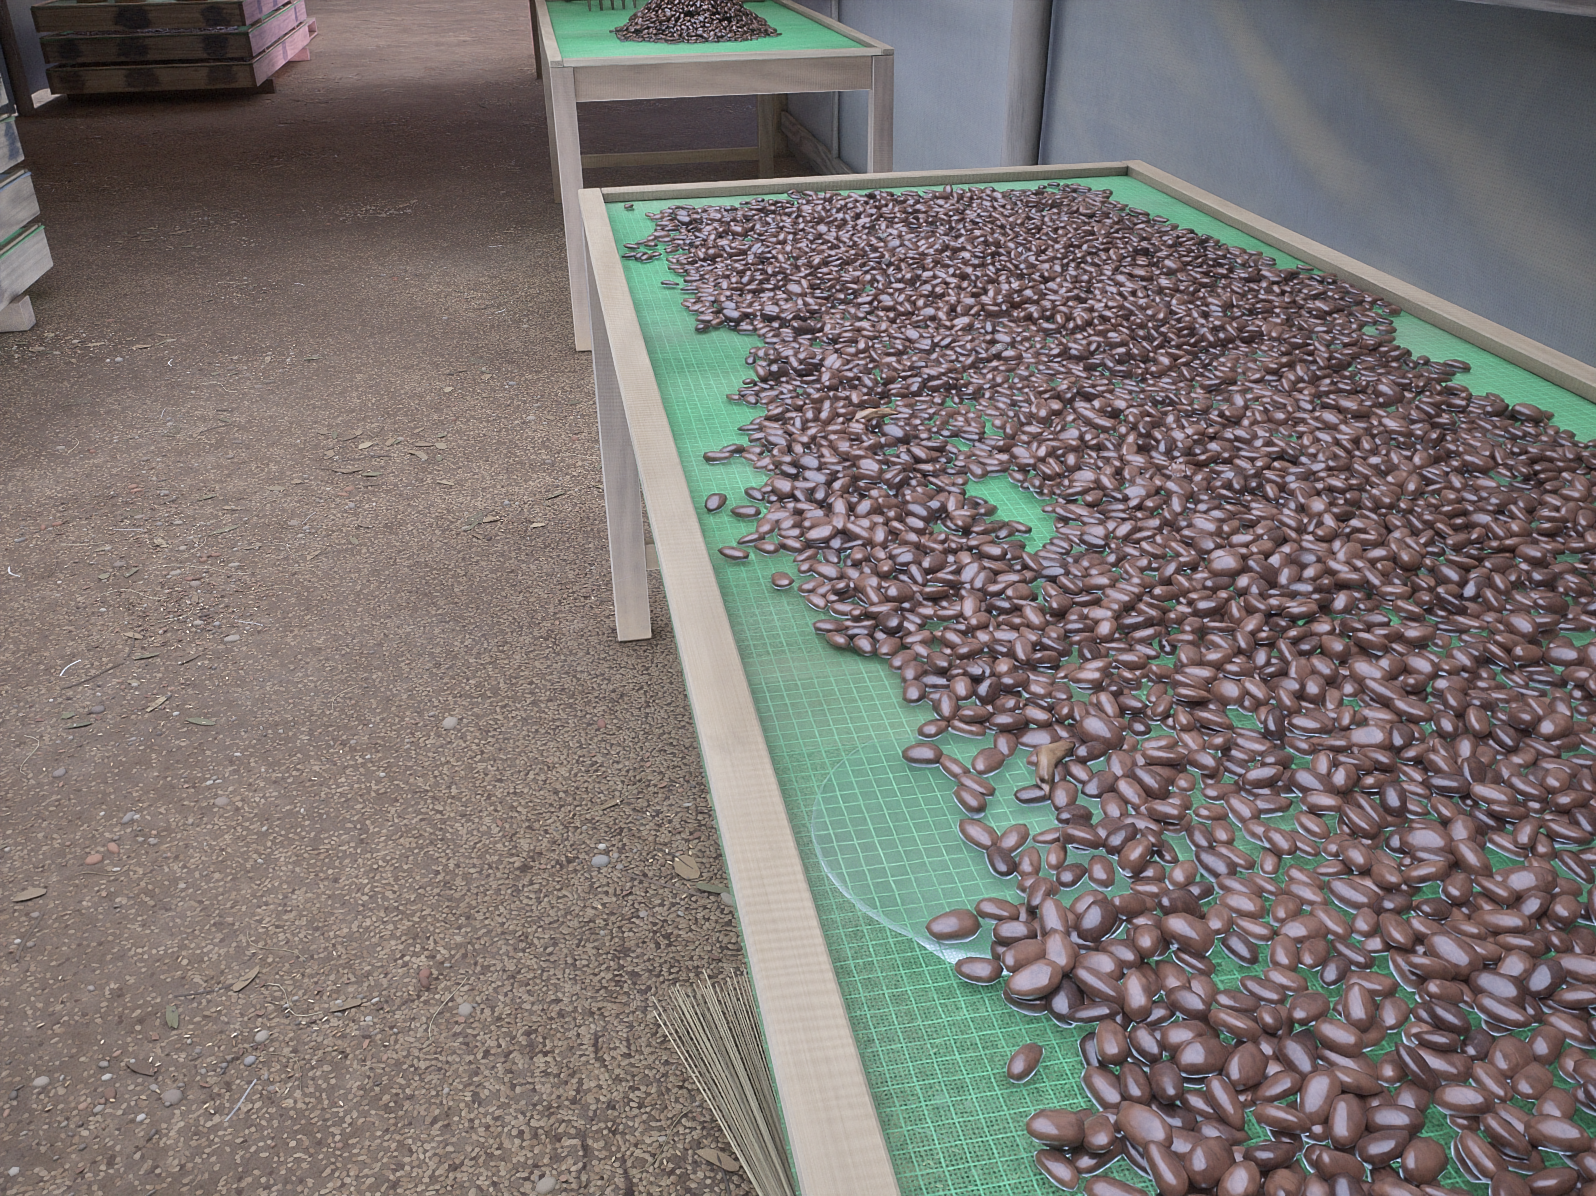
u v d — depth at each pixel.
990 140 3.651
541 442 3.329
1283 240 1.797
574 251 3.814
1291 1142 0.531
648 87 3.668
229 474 3.174
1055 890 0.676
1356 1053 0.574
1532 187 1.687
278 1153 1.488
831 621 0.917
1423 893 0.685
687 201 2.116
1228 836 0.709
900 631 0.902
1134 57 2.722
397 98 8.415
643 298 1.642
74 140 7.213
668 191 2.124
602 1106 1.540
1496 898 0.659
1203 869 0.692
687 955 1.752
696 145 6.869
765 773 0.748
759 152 5.778
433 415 3.503
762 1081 1.512
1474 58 1.768
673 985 1.705
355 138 7.166
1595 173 1.578
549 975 1.723
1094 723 0.782
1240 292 1.594
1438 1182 0.522
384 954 1.760
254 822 2.008
